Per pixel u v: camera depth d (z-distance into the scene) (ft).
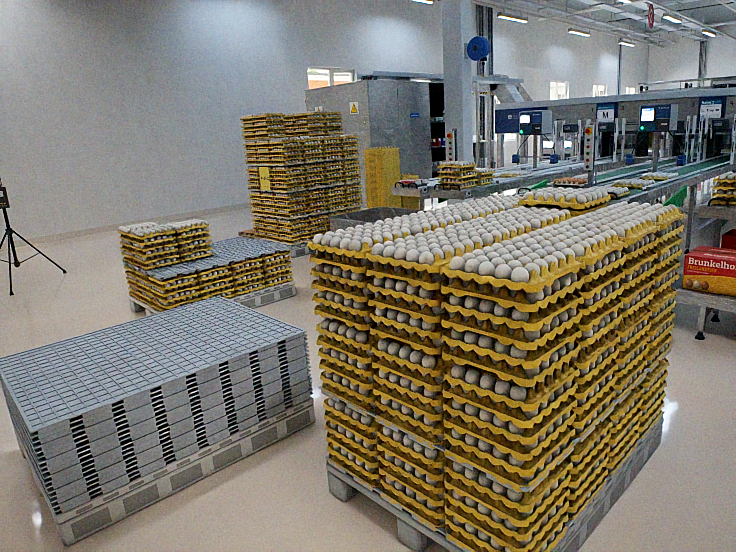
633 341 5.697
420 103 25.916
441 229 5.772
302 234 20.356
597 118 25.928
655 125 17.325
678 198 15.205
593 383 5.086
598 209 6.399
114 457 6.293
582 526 5.536
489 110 35.060
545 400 4.320
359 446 6.077
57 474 5.835
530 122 20.676
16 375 7.043
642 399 6.340
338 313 5.896
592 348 5.131
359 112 24.084
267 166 20.899
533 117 20.550
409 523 5.690
